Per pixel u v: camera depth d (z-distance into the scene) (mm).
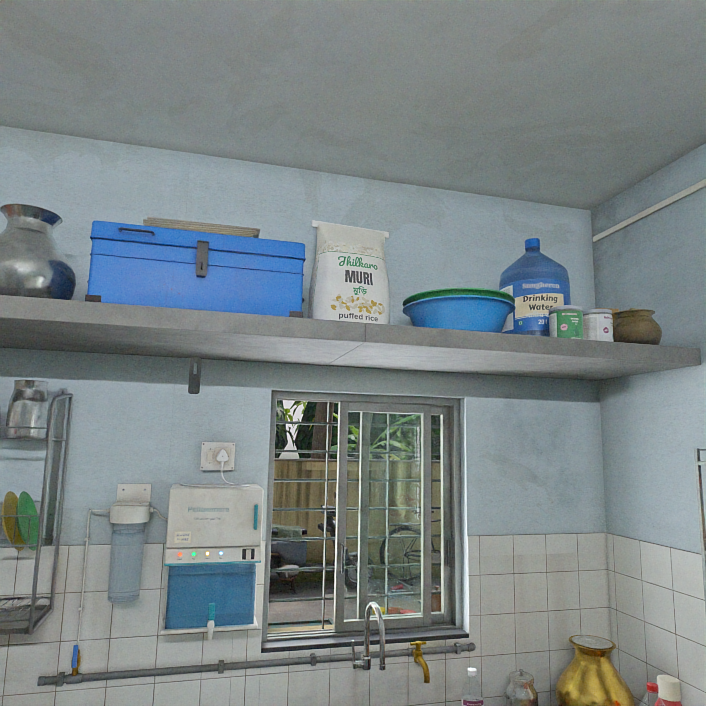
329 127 1973
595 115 1870
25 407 1740
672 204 2153
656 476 2152
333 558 7704
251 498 1846
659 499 2131
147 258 1622
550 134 1989
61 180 2032
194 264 1657
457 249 2408
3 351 1904
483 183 2370
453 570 2270
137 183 2100
